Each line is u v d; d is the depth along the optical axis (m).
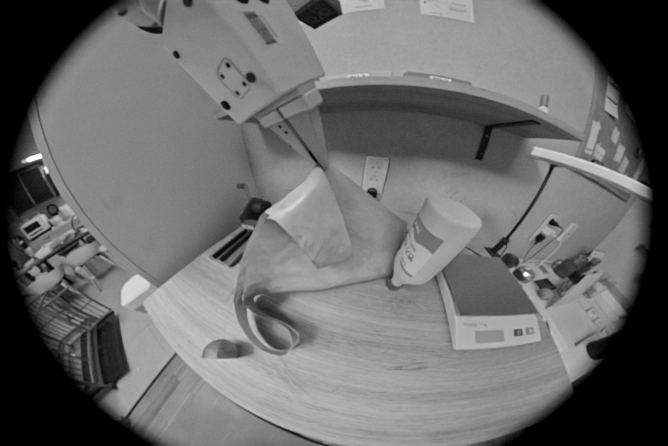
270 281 0.179
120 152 0.115
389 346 0.142
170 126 0.197
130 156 0.138
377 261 0.223
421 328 0.160
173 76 0.135
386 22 0.117
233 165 0.429
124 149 0.121
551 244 0.236
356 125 0.319
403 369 0.104
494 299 0.143
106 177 0.101
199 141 0.286
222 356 0.094
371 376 0.102
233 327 0.163
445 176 0.320
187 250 0.308
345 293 0.242
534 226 0.256
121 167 0.126
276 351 0.132
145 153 0.167
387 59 0.188
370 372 0.108
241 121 0.079
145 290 0.396
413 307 0.199
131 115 0.105
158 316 0.134
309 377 0.104
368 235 0.200
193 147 0.276
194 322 0.152
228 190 0.433
